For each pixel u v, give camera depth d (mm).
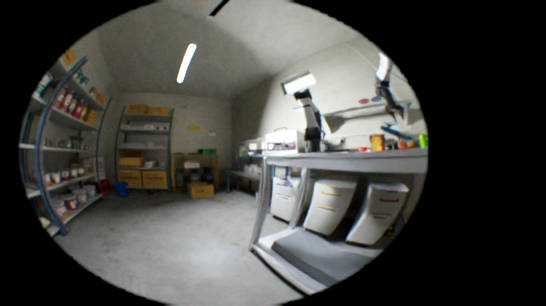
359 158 133
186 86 1998
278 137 1002
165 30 358
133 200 1172
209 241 589
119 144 1775
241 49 911
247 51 947
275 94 1557
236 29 475
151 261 236
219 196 1734
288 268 156
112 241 275
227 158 2801
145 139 2035
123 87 1502
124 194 1208
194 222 887
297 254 216
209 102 2668
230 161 2832
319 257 133
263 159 506
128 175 1512
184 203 1365
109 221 515
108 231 369
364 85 334
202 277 176
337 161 190
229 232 731
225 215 1073
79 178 524
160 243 468
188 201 1452
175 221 861
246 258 372
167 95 2219
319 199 553
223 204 1399
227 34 588
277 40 592
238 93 2380
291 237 378
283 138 950
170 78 1613
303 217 825
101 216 527
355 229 199
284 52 827
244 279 158
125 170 1498
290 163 349
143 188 1591
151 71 1260
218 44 808
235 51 967
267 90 1703
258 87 1906
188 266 270
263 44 739
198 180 2156
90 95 515
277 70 1341
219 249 488
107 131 1632
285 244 326
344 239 242
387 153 64
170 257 331
